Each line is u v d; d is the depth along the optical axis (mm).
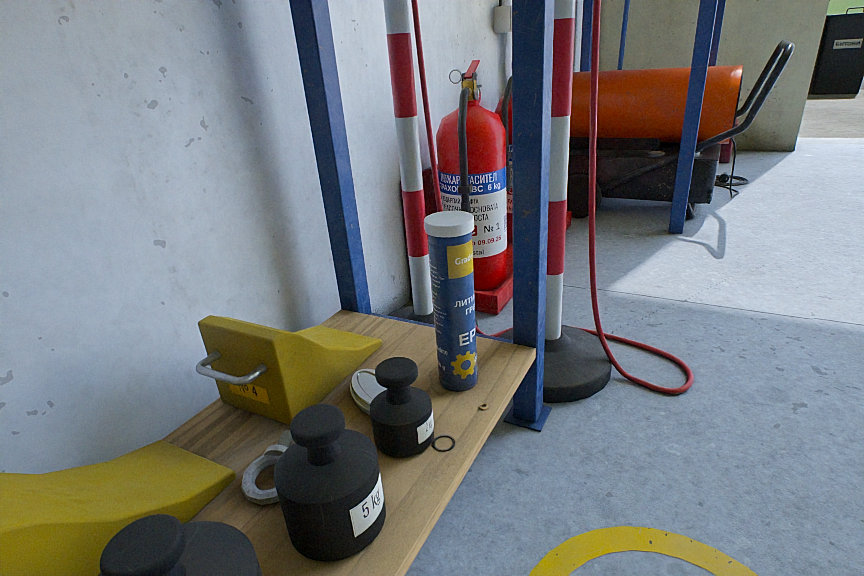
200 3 669
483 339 805
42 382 570
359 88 984
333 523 449
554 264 874
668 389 884
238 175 763
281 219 854
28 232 536
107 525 445
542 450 788
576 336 987
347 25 927
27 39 511
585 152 1748
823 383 885
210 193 725
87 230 588
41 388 570
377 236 1115
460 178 1124
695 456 756
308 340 647
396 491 542
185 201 692
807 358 953
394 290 1212
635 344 1023
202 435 645
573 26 722
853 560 596
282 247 866
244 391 661
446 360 671
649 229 1618
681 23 2412
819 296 1159
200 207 714
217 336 637
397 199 1164
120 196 615
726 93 1516
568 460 766
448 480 551
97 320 613
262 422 659
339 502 441
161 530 331
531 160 656
